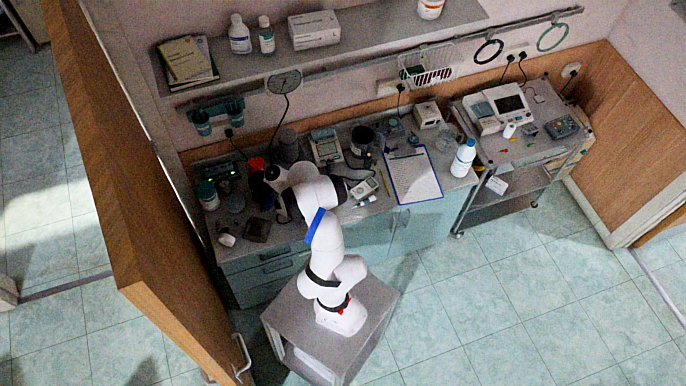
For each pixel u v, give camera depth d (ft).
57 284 9.751
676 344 9.589
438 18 6.221
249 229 7.241
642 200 9.288
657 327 9.740
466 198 9.435
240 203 7.453
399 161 8.045
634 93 8.739
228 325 8.151
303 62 5.767
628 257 10.467
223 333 6.515
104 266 9.967
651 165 8.852
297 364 8.683
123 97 5.728
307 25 5.727
